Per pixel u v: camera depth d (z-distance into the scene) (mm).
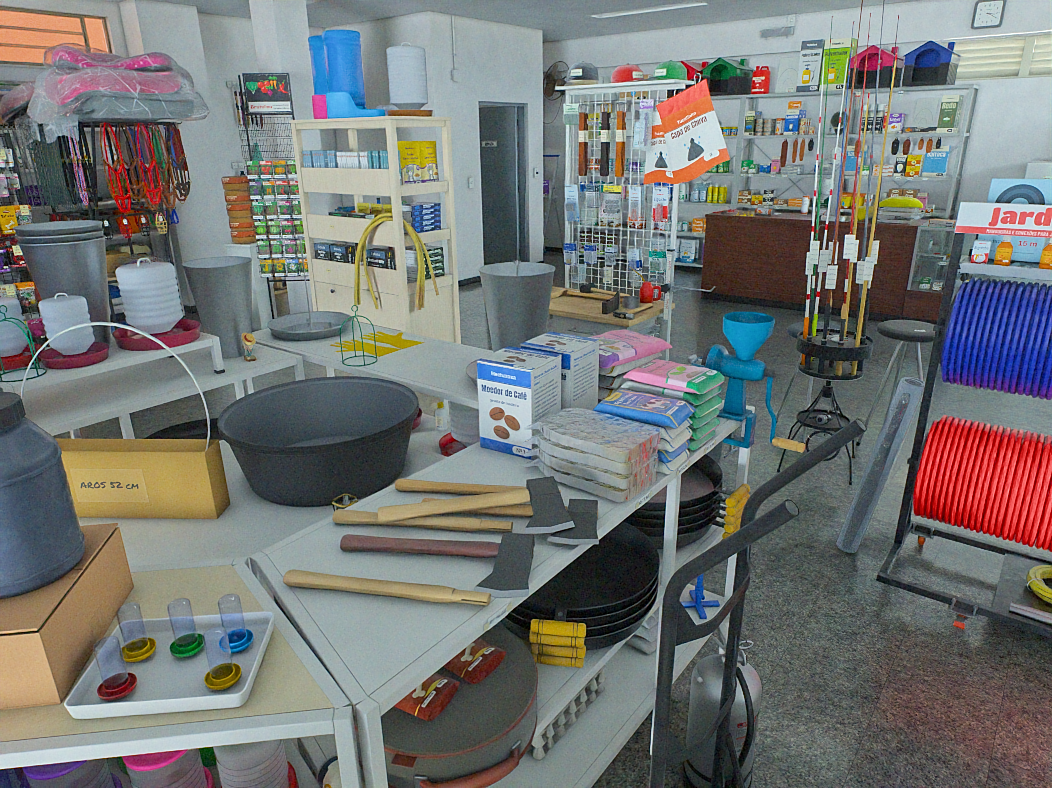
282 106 5789
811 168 8417
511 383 1735
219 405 4882
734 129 8538
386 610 1222
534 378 1711
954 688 2310
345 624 1188
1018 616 2482
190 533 1856
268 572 1334
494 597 1251
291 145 6151
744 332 1881
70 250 2172
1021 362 2333
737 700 1770
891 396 4177
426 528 1475
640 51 9187
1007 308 2325
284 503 1978
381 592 1245
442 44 7627
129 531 1870
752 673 1829
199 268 2484
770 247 7138
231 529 1871
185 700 997
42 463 1039
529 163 9200
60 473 1081
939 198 7710
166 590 1286
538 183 9435
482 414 1815
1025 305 2304
